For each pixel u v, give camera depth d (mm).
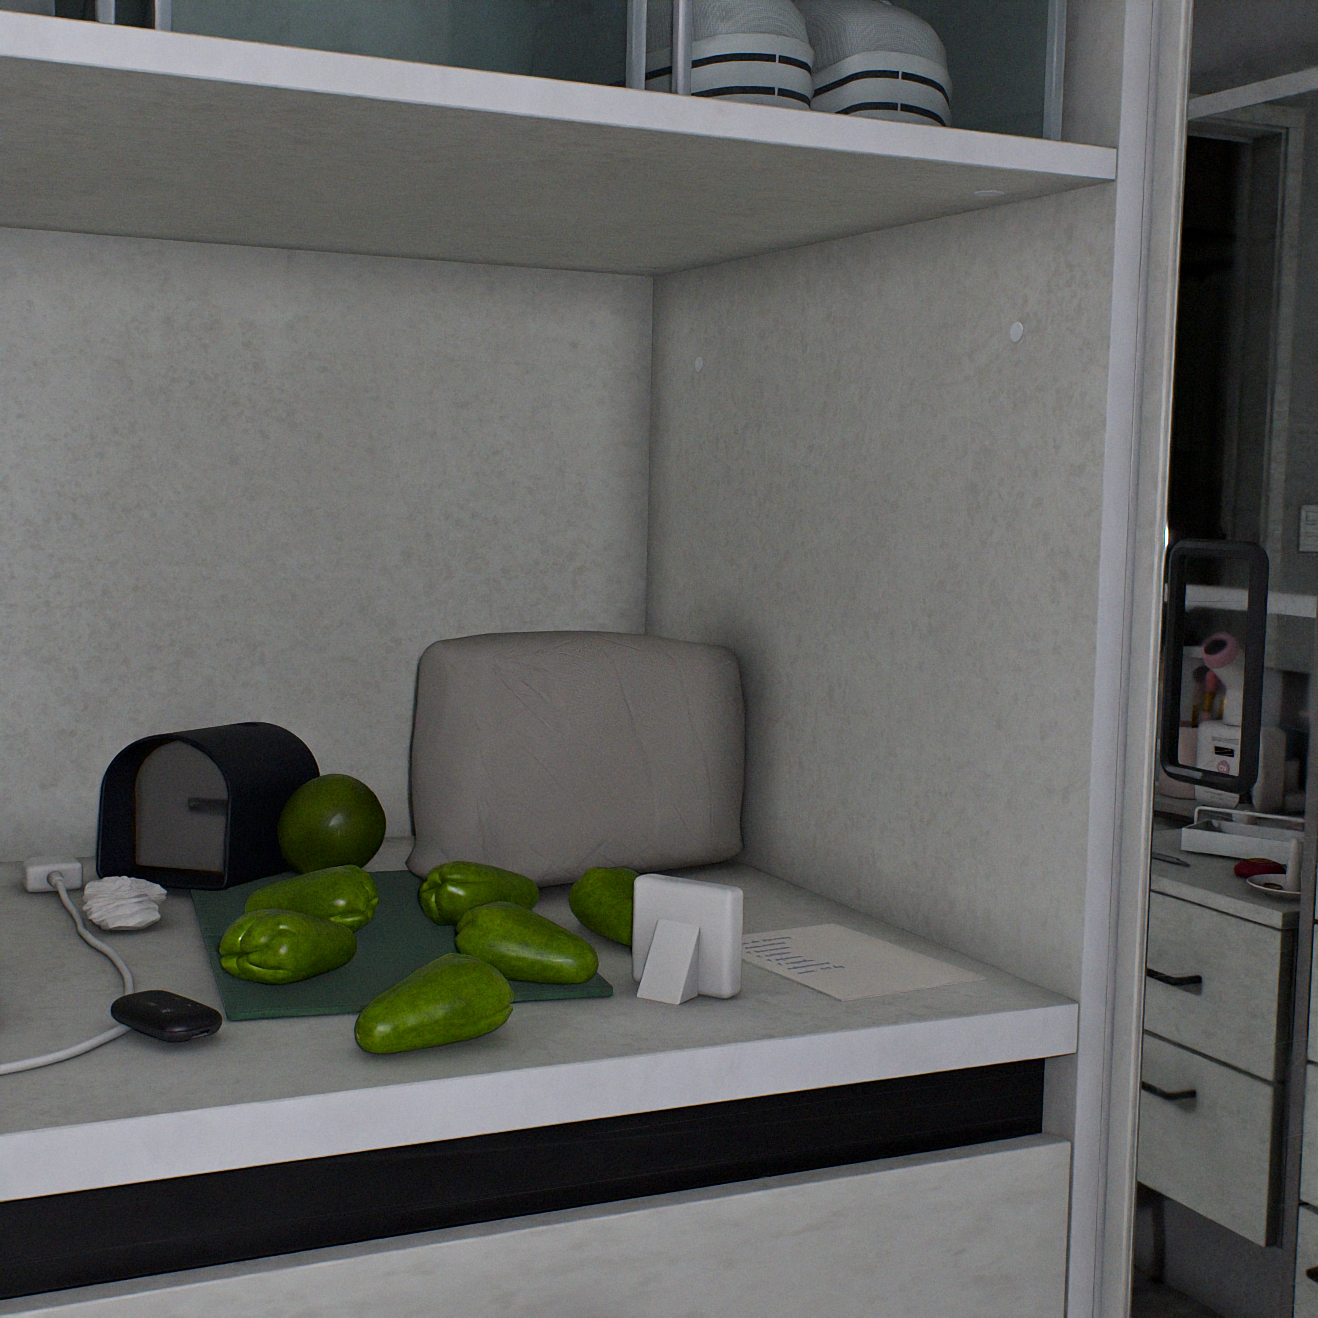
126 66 787
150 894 1177
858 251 1249
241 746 1289
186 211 1213
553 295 1500
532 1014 1002
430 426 1466
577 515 1527
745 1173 1002
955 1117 1058
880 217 1166
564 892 1298
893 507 1216
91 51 780
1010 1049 1034
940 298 1163
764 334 1368
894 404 1213
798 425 1325
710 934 1036
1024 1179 1046
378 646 1464
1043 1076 1083
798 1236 984
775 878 1360
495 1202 940
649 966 1044
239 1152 851
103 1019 975
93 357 1352
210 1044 937
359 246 1377
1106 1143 1069
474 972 941
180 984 1045
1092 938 1051
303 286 1413
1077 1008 1052
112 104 863
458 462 1479
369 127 904
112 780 1289
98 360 1354
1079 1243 1067
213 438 1395
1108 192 1017
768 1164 1008
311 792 1274
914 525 1194
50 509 1349
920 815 1194
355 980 1044
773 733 1367
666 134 903
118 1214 859
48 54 773
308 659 1441
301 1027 969
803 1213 984
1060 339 1057
